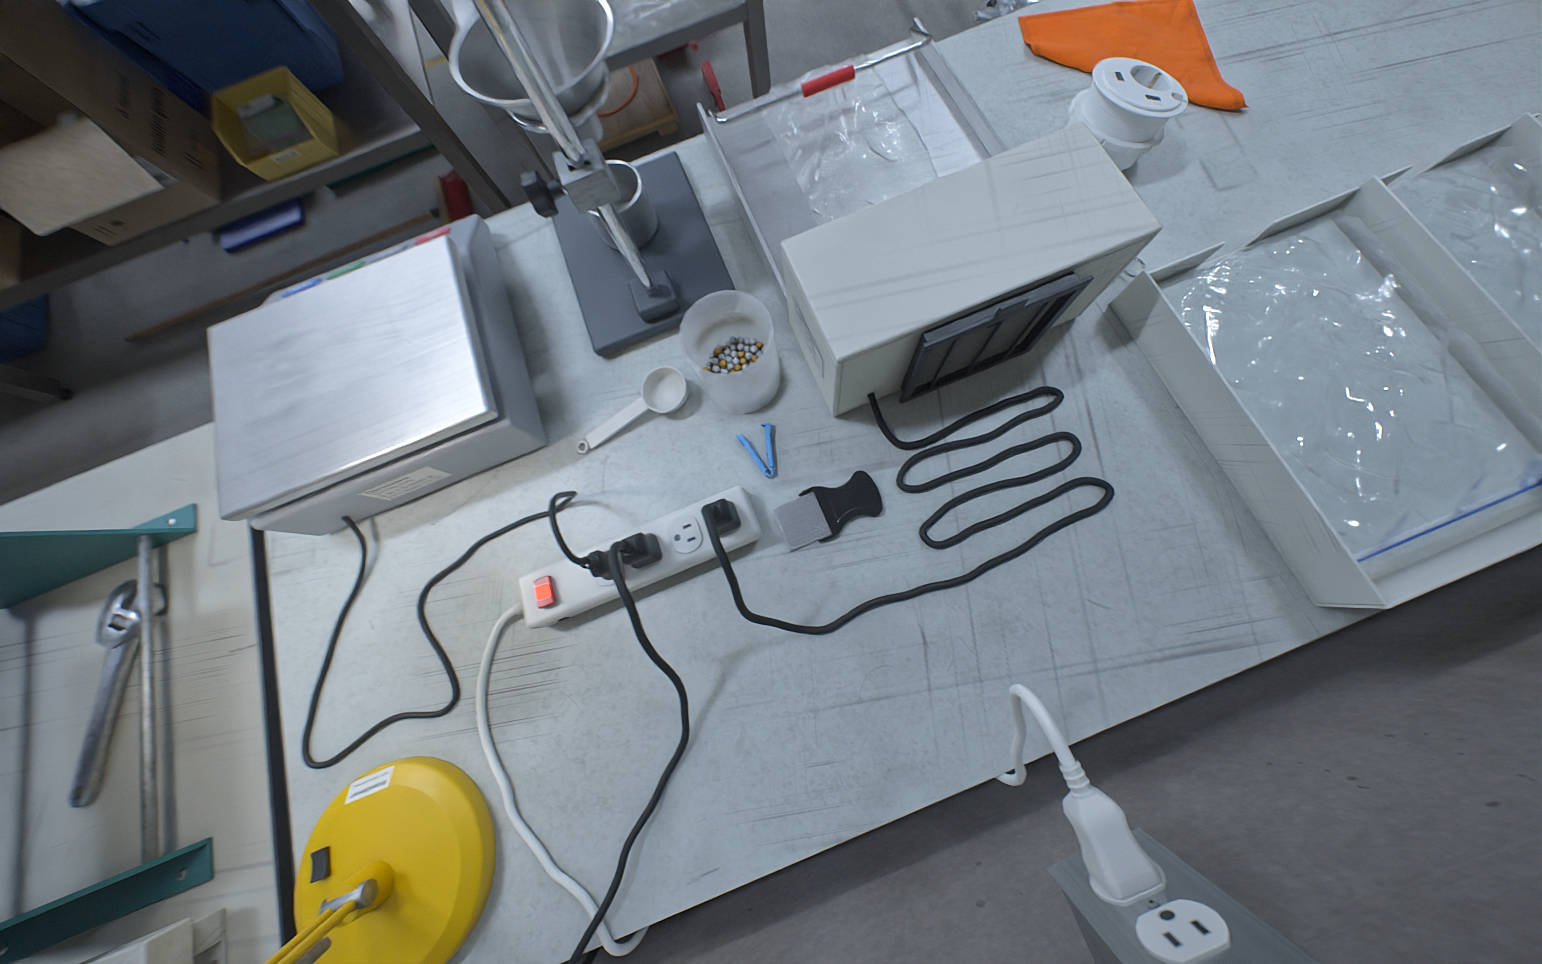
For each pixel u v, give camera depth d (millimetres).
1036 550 462
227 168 1389
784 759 435
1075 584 451
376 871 402
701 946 427
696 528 459
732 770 436
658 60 1893
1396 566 429
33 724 501
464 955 417
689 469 512
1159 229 389
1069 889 257
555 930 416
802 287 403
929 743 428
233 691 492
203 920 426
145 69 1231
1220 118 567
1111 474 474
